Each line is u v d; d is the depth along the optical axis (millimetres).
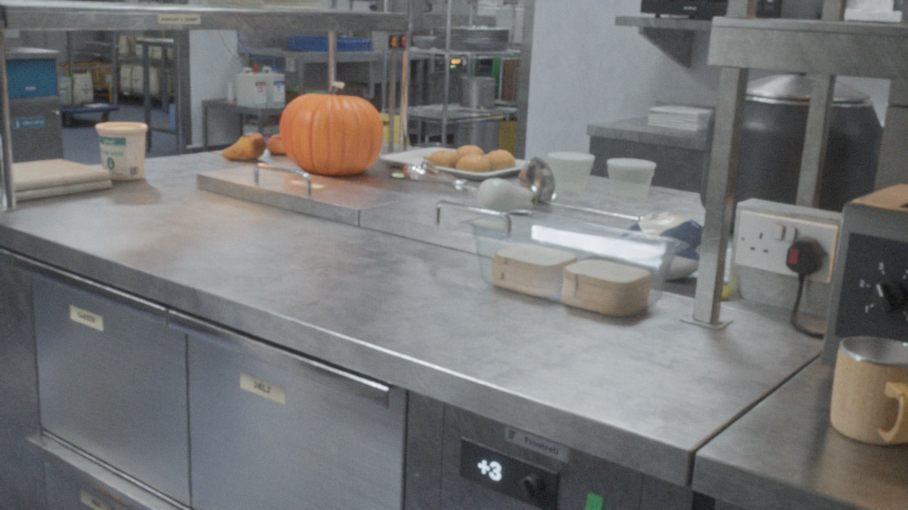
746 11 1302
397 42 2703
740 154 1897
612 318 1429
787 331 1407
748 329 1408
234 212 1988
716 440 1041
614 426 1067
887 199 1221
